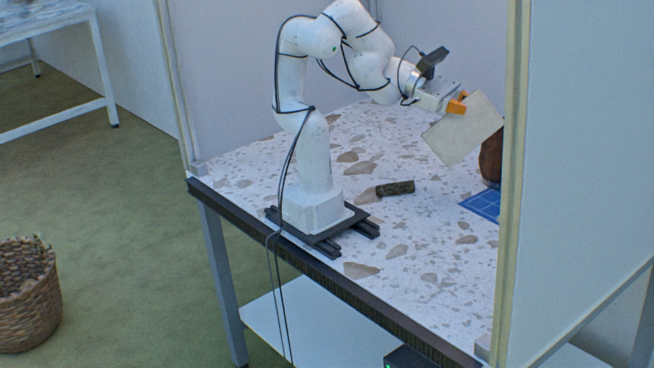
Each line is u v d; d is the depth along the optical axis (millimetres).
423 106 1538
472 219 1652
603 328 2114
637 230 1353
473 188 1786
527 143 945
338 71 2275
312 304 2333
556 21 889
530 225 1029
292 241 1635
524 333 1155
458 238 1584
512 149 978
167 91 4100
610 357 2133
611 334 2095
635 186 1264
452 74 2106
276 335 2202
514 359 1168
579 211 1129
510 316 1111
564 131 1001
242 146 2127
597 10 952
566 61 939
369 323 2221
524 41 880
